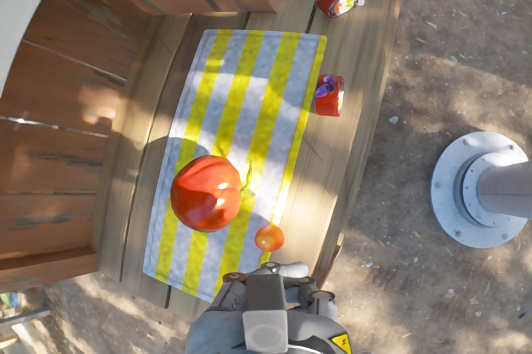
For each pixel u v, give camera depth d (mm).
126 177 431
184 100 400
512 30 956
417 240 1097
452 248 1053
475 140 992
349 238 1174
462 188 931
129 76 439
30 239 335
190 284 390
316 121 352
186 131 397
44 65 288
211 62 390
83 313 1626
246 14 384
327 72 349
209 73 390
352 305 1159
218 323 119
